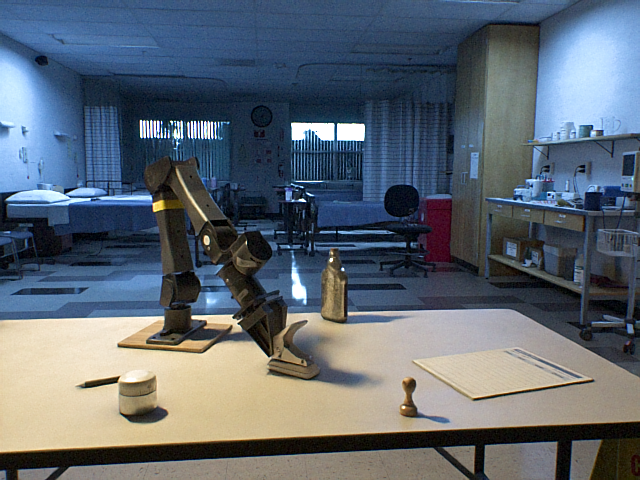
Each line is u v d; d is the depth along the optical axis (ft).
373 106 27.770
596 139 15.006
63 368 3.830
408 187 21.335
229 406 3.235
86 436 2.868
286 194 25.151
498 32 19.443
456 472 7.175
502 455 7.613
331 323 4.984
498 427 3.002
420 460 7.461
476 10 18.164
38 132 25.450
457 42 22.740
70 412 3.146
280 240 30.116
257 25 20.258
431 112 28.270
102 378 3.653
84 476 7.027
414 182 28.112
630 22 14.814
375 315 5.268
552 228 18.801
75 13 18.924
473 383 3.574
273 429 2.955
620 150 15.228
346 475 7.082
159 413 3.138
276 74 30.739
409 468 7.260
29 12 18.873
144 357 4.060
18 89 23.416
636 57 14.577
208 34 21.680
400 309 15.472
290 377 3.690
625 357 11.657
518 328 4.875
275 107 43.619
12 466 2.714
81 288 17.861
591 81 16.557
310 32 21.225
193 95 39.882
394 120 28.144
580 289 14.143
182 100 42.982
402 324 4.970
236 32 21.320
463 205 21.775
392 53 25.028
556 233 18.547
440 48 24.112
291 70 29.443
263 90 37.100
